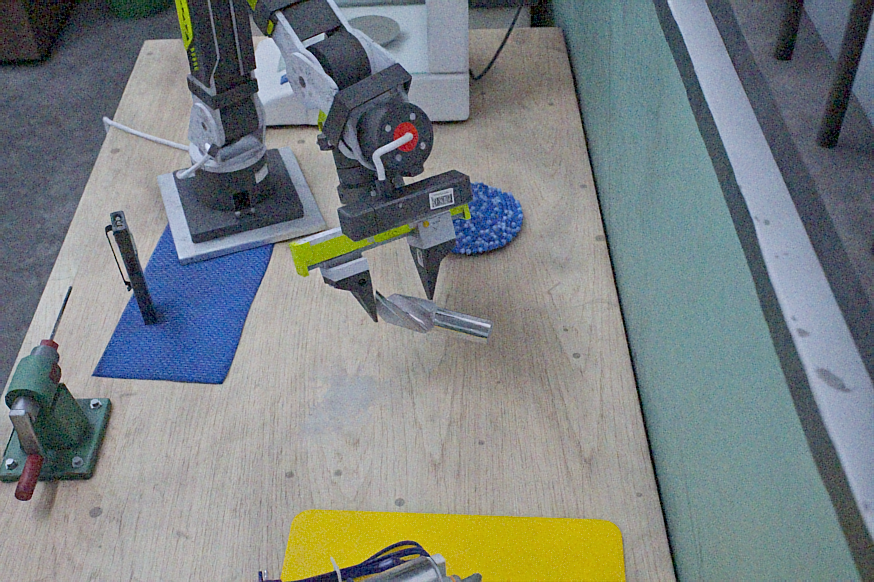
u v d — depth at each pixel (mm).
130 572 937
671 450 941
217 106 1171
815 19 783
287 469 1019
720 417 764
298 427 1058
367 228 916
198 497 997
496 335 1149
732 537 741
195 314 1185
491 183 1358
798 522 597
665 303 948
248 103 1207
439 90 1418
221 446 1043
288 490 1000
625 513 969
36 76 3287
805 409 579
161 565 942
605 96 1266
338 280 995
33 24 3250
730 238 723
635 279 1098
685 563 897
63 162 2928
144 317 1166
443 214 1029
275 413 1073
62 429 1009
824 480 553
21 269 2586
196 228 1258
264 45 1568
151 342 1153
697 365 831
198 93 1182
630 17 1082
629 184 1117
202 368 1121
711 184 771
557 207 1316
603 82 1279
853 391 558
